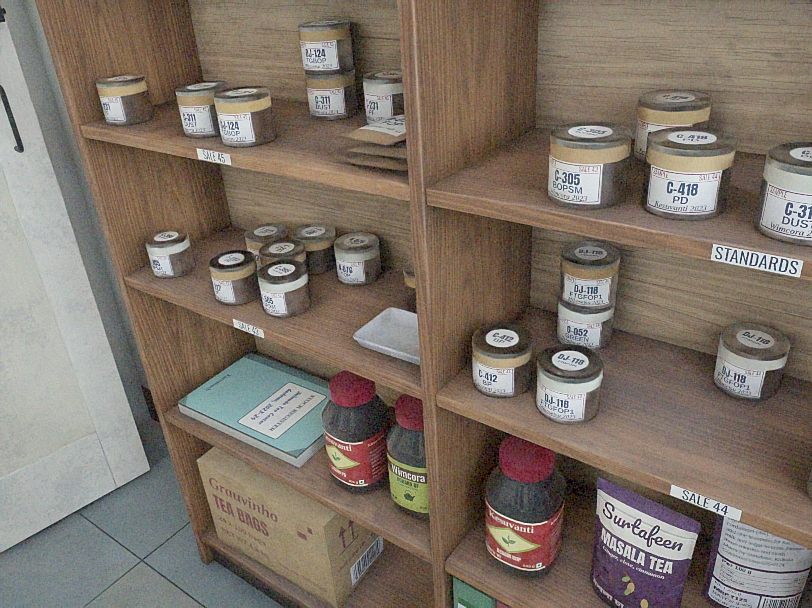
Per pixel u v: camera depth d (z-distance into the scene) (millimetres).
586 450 779
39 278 1572
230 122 929
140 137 1039
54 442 1724
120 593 1588
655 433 795
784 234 573
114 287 1924
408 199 775
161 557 1674
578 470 1163
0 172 1447
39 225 1527
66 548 1718
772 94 750
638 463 754
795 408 816
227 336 1516
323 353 998
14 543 1725
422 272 805
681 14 770
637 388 871
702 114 738
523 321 1032
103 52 1132
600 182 652
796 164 548
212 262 1132
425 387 890
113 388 1781
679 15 771
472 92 784
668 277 916
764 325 866
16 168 1458
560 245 994
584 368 802
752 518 686
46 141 1692
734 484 717
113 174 1201
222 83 1011
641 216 646
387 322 1049
